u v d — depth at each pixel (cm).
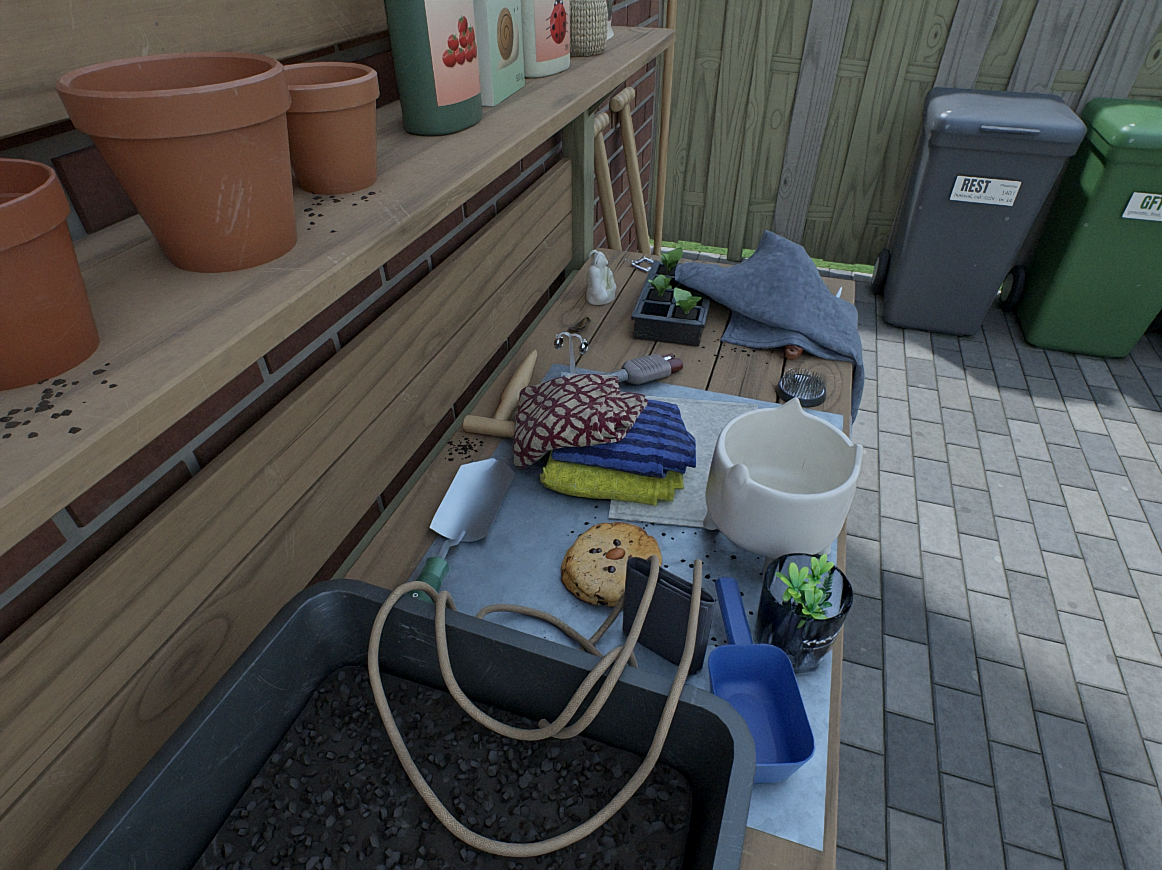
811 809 55.3
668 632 63.2
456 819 48.1
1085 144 250.4
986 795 140.5
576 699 49.2
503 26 70.6
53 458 27.0
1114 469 220.3
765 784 56.9
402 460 87.6
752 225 335.0
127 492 54.5
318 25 58.5
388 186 52.2
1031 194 241.1
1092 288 255.5
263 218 39.7
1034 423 240.3
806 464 77.7
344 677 58.1
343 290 42.0
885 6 265.2
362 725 54.6
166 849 46.0
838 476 73.4
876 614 175.9
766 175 318.8
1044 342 274.8
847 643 169.1
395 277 85.5
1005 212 247.6
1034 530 199.4
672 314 112.5
